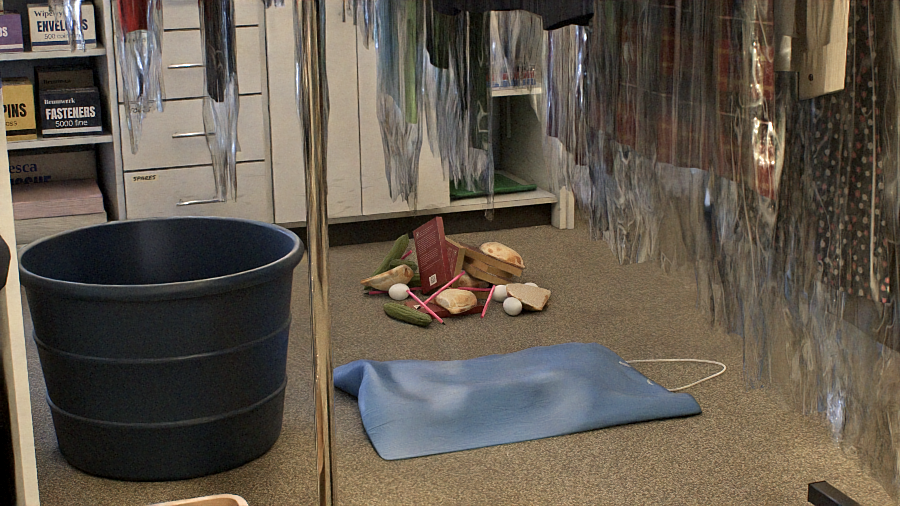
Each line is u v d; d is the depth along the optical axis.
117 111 4.181
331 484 1.863
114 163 4.225
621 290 4.029
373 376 3.123
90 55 4.132
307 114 1.748
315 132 1.752
